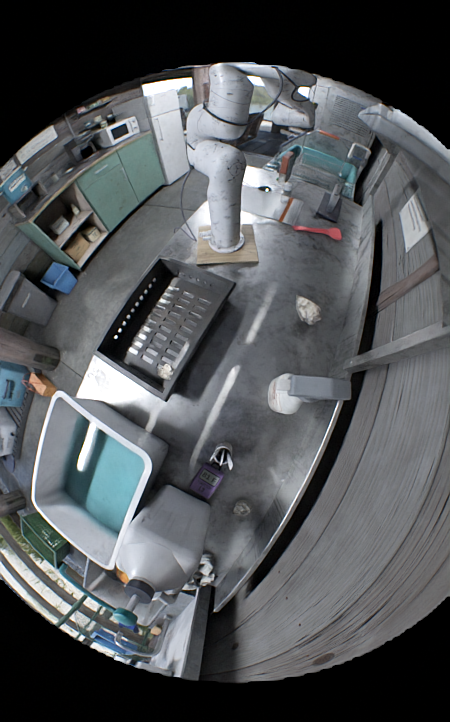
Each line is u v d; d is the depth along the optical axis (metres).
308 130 0.334
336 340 0.489
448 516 0.095
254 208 0.580
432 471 0.157
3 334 0.754
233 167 0.259
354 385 0.480
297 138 0.844
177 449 0.441
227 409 0.458
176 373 0.403
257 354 0.482
